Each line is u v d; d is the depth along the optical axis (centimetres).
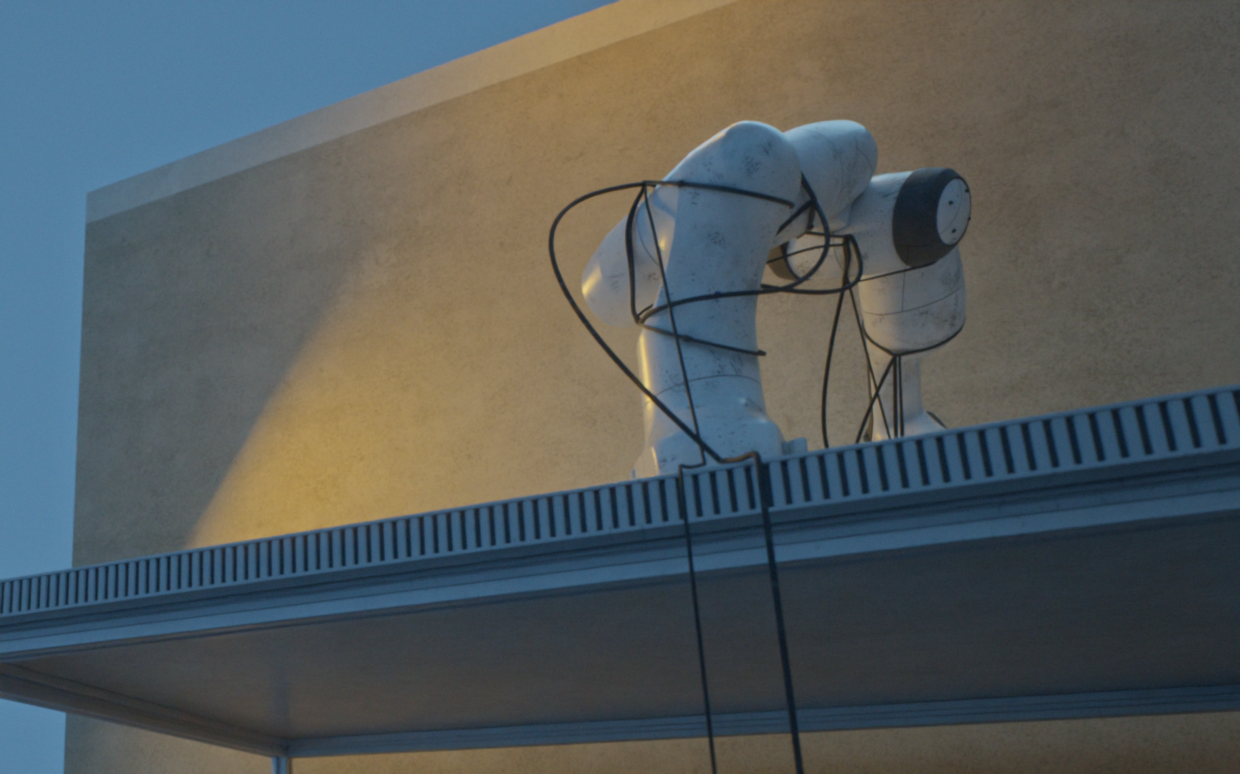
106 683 148.1
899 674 144.1
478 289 241.9
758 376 90.0
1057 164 191.7
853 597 99.9
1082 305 185.1
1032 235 191.1
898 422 135.5
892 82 208.5
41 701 138.8
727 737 196.9
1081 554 85.6
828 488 70.0
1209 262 177.8
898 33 210.0
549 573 81.3
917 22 208.8
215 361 273.5
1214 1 185.6
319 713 181.5
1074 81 193.3
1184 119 183.9
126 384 286.3
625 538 76.9
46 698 139.4
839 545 72.2
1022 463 64.9
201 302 280.1
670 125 228.5
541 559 81.8
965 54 203.2
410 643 120.9
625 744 205.2
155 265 290.7
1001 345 189.6
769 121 218.5
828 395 201.5
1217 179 179.8
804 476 70.9
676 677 145.7
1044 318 187.4
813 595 99.0
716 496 73.2
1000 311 190.9
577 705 173.3
